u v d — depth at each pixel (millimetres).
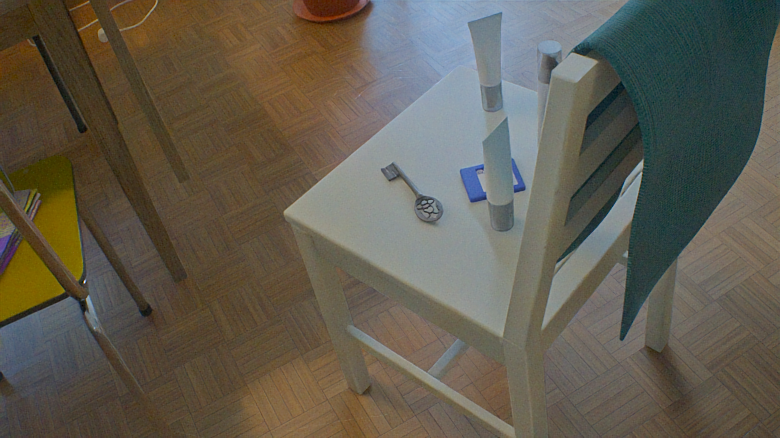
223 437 1369
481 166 1082
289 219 1091
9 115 2303
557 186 647
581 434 1260
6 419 1469
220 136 2017
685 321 1380
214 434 1376
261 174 1877
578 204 767
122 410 1445
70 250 1112
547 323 886
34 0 1155
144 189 1477
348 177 1122
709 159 753
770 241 1474
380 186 1097
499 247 979
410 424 1329
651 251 771
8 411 1483
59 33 1208
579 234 861
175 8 2603
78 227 1147
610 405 1289
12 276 1093
